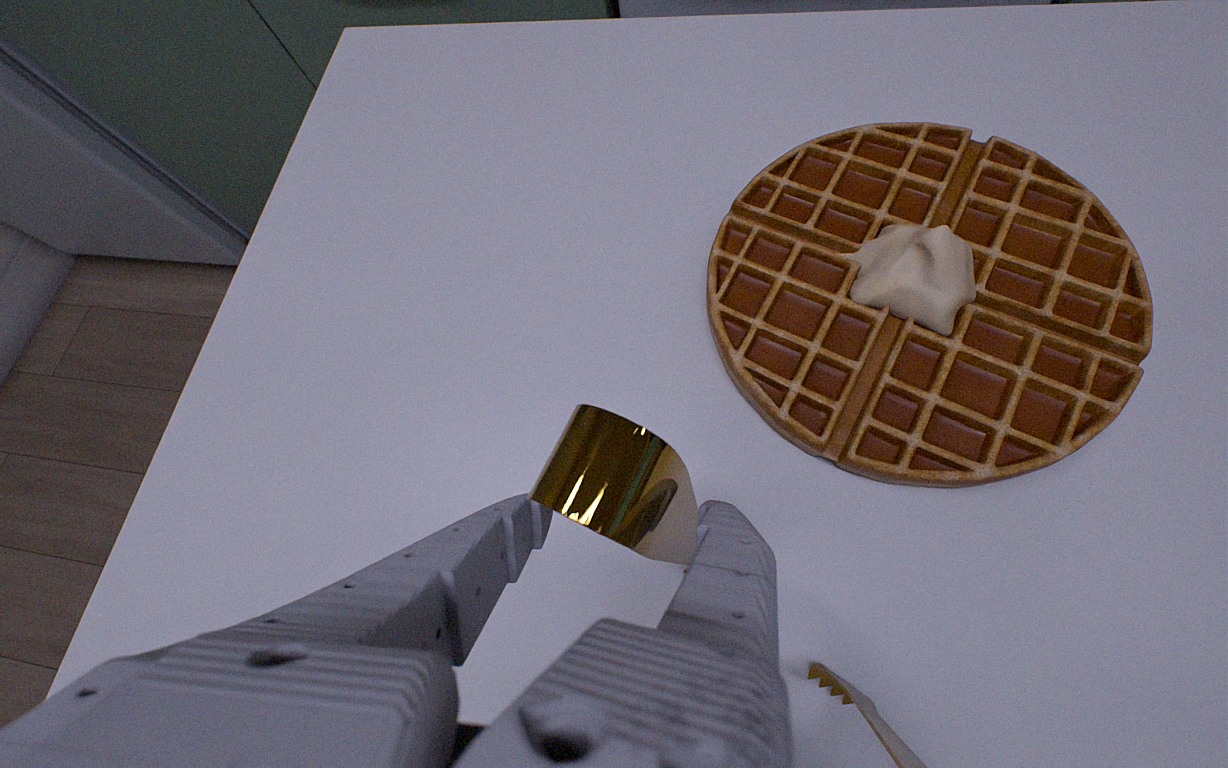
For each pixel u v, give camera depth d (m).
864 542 0.200
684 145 0.280
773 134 0.275
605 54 0.312
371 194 0.295
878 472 0.195
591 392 0.236
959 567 0.193
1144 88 0.256
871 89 0.277
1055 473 0.200
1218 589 0.181
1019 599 0.187
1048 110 0.259
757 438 0.219
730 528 0.089
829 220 0.239
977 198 0.227
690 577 0.074
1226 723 0.168
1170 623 0.179
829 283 0.227
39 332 1.279
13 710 0.962
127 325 1.252
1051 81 0.265
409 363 0.253
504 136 0.298
